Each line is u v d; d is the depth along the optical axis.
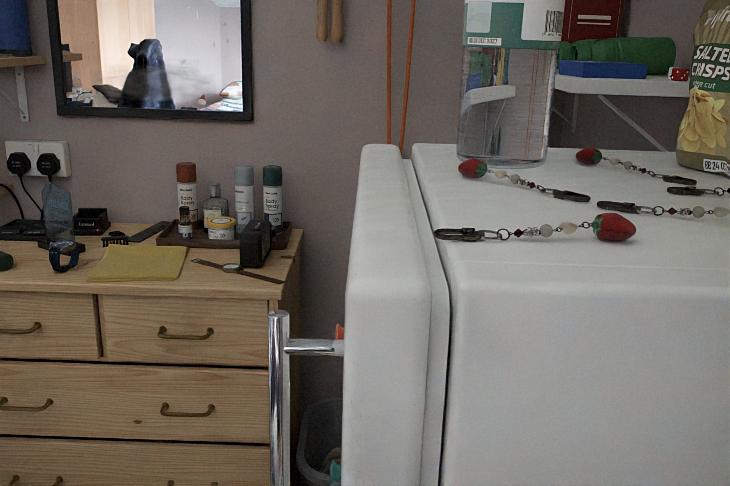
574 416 0.344
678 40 1.036
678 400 0.341
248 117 1.632
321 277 1.775
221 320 1.336
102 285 1.298
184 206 1.554
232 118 1.633
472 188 0.525
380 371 0.337
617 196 0.515
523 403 0.342
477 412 0.344
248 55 1.589
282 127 1.659
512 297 0.325
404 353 0.334
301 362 1.848
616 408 0.343
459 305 0.330
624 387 0.339
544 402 0.342
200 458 1.430
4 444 1.423
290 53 1.607
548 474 0.355
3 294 1.321
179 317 1.334
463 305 0.328
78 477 1.446
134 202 1.717
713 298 0.325
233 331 1.343
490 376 0.338
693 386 0.339
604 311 0.327
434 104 1.641
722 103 0.590
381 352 0.334
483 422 0.346
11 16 1.497
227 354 1.358
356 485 0.358
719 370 0.336
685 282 0.333
